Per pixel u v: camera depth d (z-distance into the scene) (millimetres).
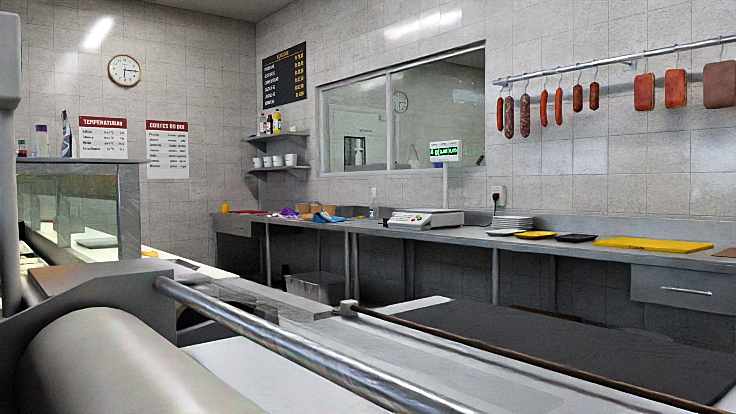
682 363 482
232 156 5597
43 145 1920
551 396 429
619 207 2639
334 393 442
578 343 550
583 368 476
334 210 4205
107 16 4757
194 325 768
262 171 5598
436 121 7561
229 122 5561
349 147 8598
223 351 557
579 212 2814
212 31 5403
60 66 4530
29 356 437
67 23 4550
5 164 882
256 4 5123
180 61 5204
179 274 983
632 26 2543
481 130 8213
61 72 4538
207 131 5411
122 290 528
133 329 422
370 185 4231
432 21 3613
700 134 2326
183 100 5239
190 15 5249
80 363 359
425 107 7410
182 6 5133
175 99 5188
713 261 1771
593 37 2706
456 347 563
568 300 2886
